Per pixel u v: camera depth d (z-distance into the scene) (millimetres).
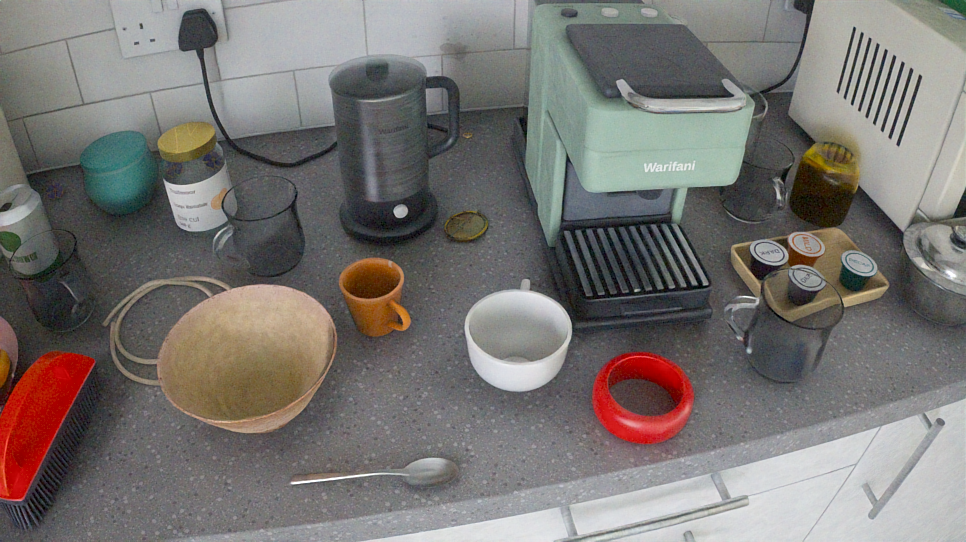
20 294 700
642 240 740
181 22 787
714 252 772
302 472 553
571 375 637
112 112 871
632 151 558
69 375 559
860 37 800
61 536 488
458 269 743
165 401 600
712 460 583
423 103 702
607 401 576
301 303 592
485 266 747
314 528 520
